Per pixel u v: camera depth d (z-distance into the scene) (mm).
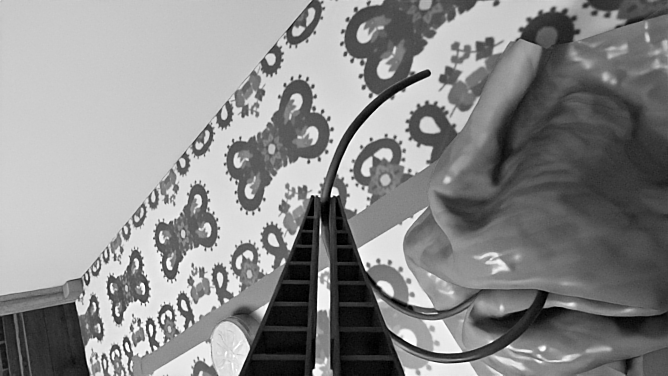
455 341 279
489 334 211
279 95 396
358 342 126
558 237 171
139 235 591
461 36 277
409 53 303
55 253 611
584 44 224
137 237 595
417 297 298
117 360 642
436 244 240
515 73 179
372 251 324
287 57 389
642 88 208
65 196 485
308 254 161
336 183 349
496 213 193
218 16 340
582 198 178
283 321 136
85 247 637
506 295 210
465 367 274
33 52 297
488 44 265
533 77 181
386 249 316
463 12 276
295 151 381
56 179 447
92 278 711
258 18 361
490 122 190
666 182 185
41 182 441
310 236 169
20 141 372
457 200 218
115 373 647
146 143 459
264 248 409
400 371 111
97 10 289
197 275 490
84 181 474
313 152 366
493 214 195
